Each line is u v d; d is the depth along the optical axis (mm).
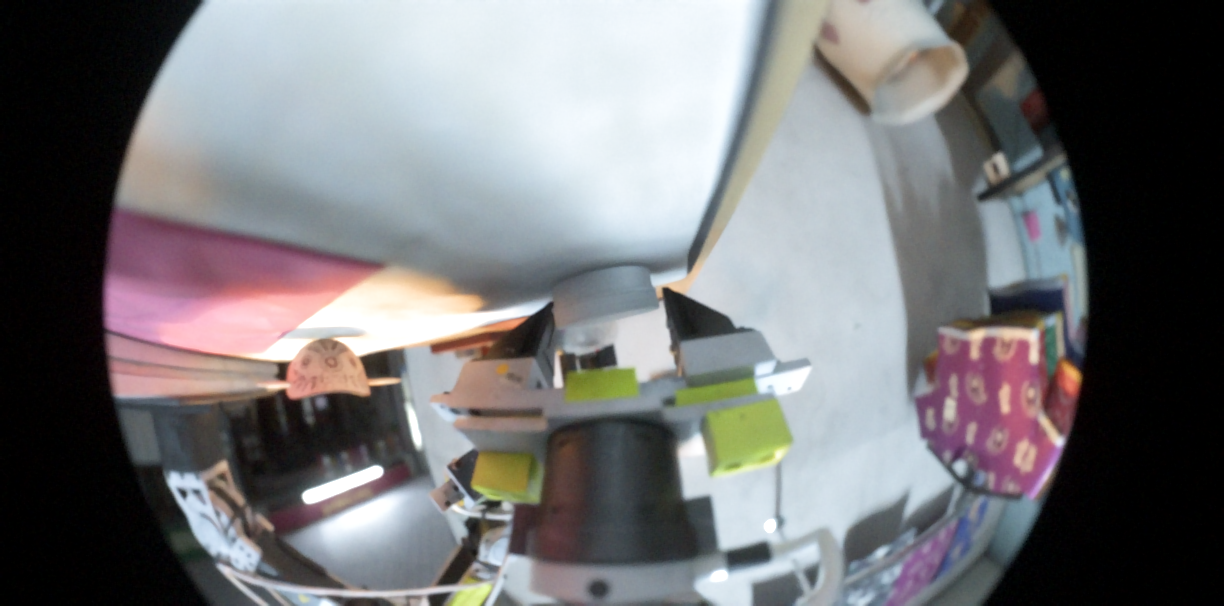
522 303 206
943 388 277
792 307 535
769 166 568
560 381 651
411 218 59
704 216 112
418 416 759
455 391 127
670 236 118
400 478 2943
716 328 136
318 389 137
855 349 482
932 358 364
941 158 393
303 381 135
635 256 140
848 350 487
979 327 192
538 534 70
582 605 54
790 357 526
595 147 52
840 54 370
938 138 391
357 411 3646
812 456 483
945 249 399
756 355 114
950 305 387
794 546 52
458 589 198
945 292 396
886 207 473
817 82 534
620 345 624
